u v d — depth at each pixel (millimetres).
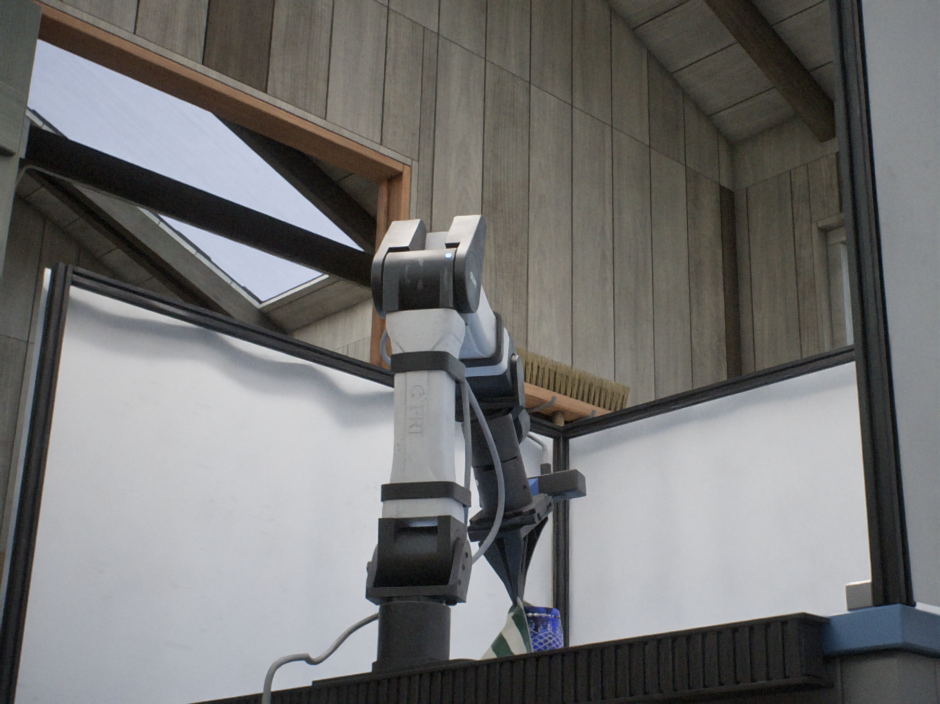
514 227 3188
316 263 4311
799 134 3757
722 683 932
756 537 2154
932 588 901
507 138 3246
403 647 1223
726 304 3706
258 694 1258
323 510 2089
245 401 2032
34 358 1810
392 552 1276
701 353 3575
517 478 1597
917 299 975
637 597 2292
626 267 3443
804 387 2181
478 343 1512
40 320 1829
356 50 2971
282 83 2803
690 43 3689
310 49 2879
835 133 3673
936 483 932
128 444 1879
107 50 2558
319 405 2124
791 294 3637
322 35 2912
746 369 3676
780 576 2112
